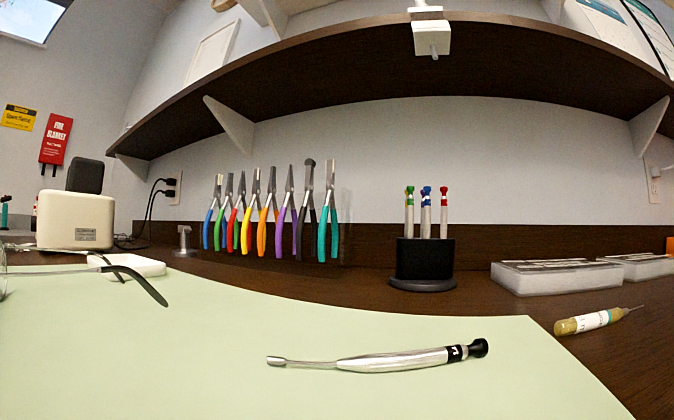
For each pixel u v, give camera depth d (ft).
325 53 0.957
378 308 0.605
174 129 1.670
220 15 2.256
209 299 0.552
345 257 1.375
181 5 3.151
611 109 0.677
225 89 1.211
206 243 1.235
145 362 0.214
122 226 2.793
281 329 0.422
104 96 2.686
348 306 0.624
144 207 2.441
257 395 0.215
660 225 0.488
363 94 1.344
